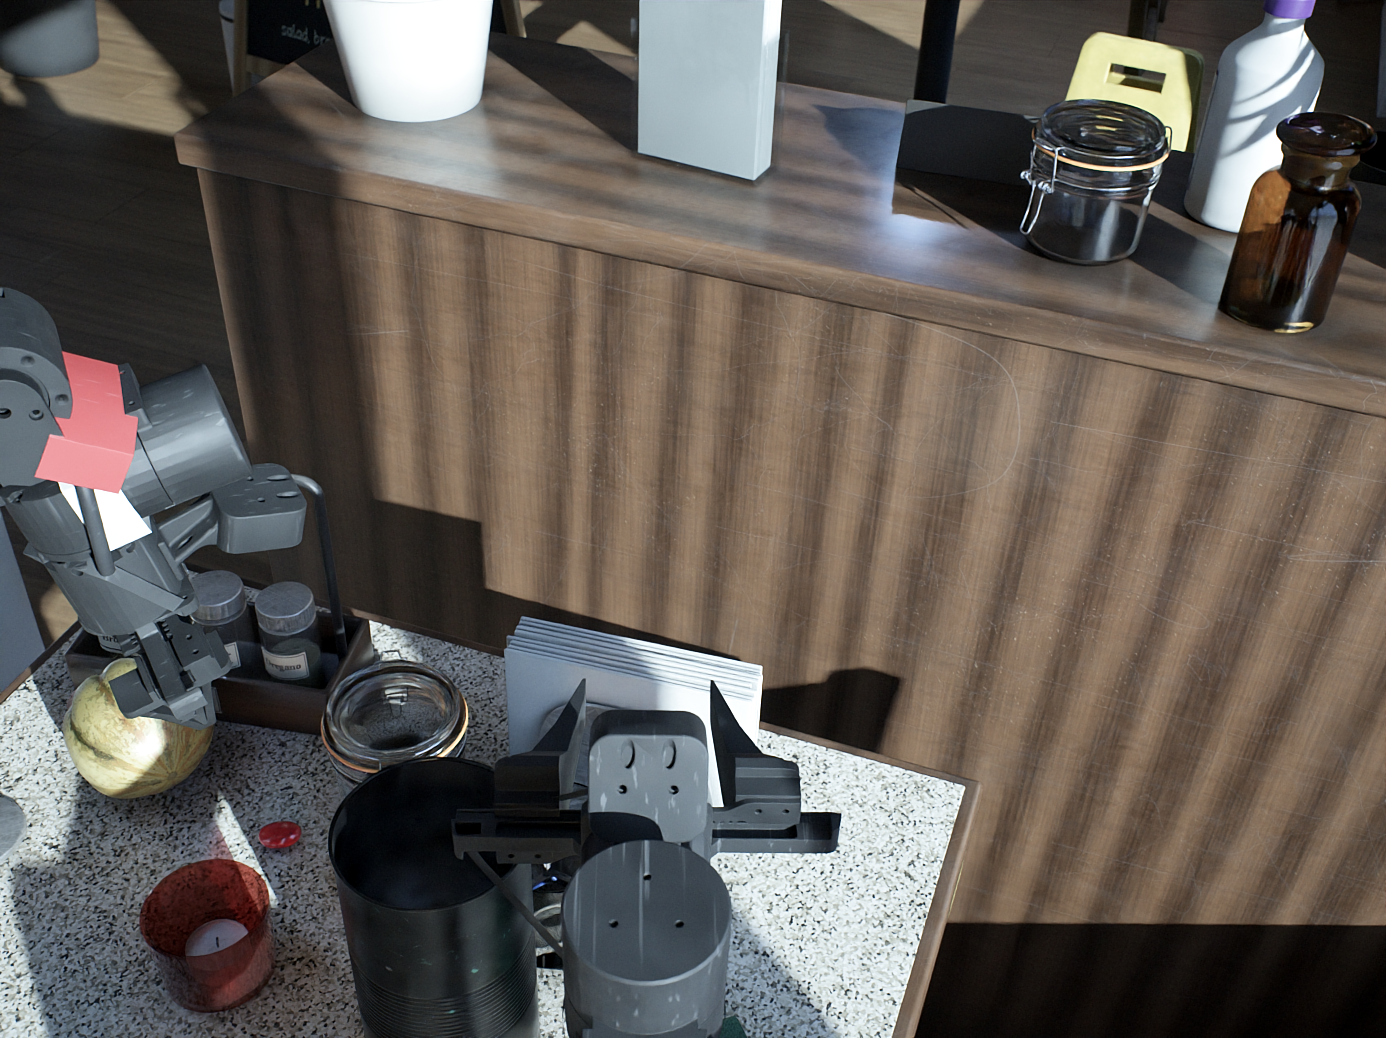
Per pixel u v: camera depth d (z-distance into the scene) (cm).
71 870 98.0
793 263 107.4
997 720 126.9
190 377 74.8
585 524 130.9
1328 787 118.5
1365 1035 132.8
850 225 111.8
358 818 79.3
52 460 70.1
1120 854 130.8
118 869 98.2
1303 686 113.8
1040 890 137.0
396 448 133.9
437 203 115.5
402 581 143.9
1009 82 408.4
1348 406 98.6
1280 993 133.6
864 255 108.1
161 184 342.7
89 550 75.0
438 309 122.9
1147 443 106.6
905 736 131.9
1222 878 128.1
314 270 125.2
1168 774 123.6
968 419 110.8
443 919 73.1
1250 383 100.1
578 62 135.8
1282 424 102.1
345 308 126.4
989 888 139.3
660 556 129.9
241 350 133.7
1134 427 106.3
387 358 128.0
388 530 140.5
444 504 135.8
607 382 120.9
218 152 120.3
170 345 288.1
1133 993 140.5
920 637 124.7
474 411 127.9
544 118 125.6
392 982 76.5
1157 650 116.8
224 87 388.2
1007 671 123.4
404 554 141.6
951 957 147.0
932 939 96.1
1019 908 139.4
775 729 110.4
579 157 119.7
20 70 387.8
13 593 167.3
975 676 125.0
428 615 145.5
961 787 106.3
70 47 387.4
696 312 114.0
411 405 130.2
